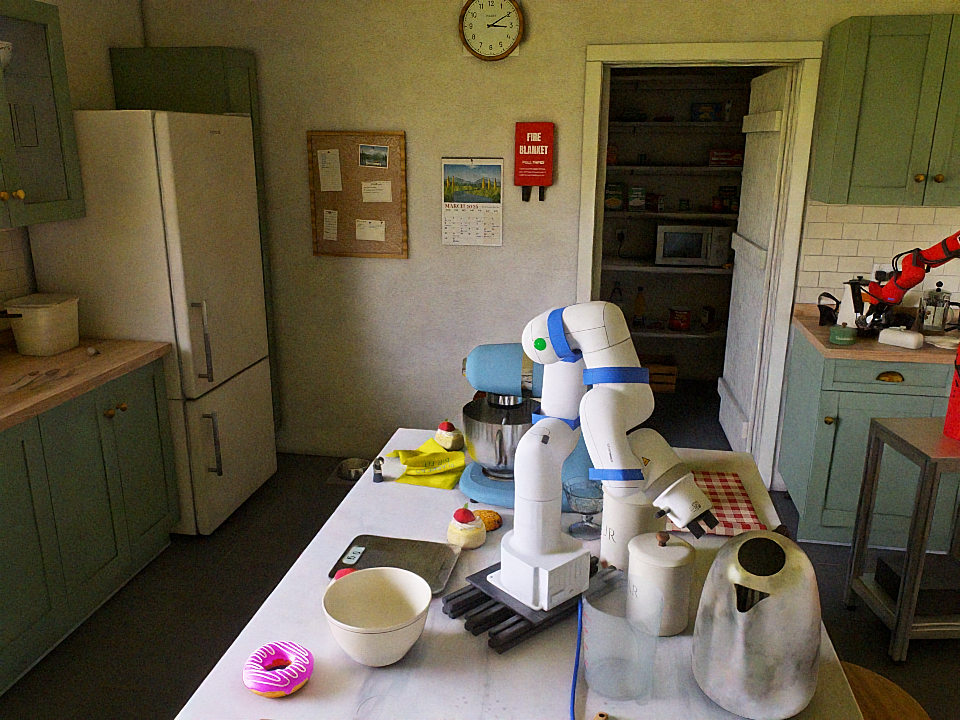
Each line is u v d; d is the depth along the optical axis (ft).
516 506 4.253
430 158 12.185
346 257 12.878
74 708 7.746
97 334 10.289
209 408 10.669
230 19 12.140
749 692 3.434
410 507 5.567
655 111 17.064
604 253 18.106
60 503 8.343
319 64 12.089
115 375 8.954
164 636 8.875
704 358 18.368
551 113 11.681
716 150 16.277
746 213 13.926
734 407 13.789
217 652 8.603
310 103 12.281
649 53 11.168
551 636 4.124
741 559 3.457
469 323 12.816
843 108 10.022
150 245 9.798
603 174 11.999
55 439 8.215
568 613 4.289
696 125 16.145
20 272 10.070
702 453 6.560
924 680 8.214
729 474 6.089
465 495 5.691
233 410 11.361
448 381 13.164
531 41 11.453
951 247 8.198
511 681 3.779
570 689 3.726
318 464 13.606
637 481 3.772
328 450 13.938
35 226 10.011
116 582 9.735
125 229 9.798
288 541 10.991
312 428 13.873
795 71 11.141
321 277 13.053
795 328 11.844
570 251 12.199
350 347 13.311
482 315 12.739
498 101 11.769
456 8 11.510
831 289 11.638
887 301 9.110
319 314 13.244
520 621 4.113
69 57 10.792
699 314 18.106
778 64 11.158
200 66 11.432
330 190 12.559
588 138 11.636
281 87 12.292
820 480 10.552
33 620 8.071
